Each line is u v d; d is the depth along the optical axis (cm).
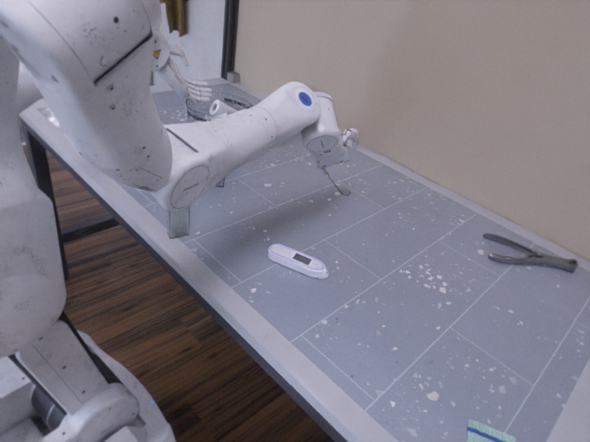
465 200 125.9
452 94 120.5
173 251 88.1
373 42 132.6
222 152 61.5
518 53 105.9
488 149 118.2
